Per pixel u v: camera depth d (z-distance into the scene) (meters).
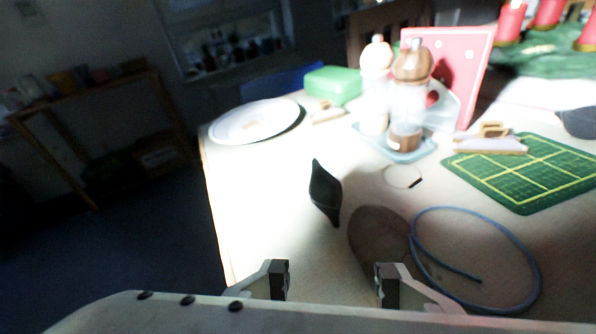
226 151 0.565
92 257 1.422
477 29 0.350
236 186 0.440
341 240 0.302
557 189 0.293
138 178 1.860
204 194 1.702
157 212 1.646
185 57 2.097
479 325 0.070
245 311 0.082
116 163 1.744
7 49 1.485
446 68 0.411
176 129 1.749
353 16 0.810
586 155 0.327
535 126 0.404
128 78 1.557
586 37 0.448
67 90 1.506
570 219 0.263
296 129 0.582
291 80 0.867
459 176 0.346
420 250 0.270
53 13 1.489
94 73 1.493
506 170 0.335
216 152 0.571
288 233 0.329
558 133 0.378
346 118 0.574
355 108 0.609
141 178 1.884
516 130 0.405
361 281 0.256
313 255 0.293
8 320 1.186
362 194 0.359
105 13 1.583
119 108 1.873
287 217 0.353
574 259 0.231
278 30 2.275
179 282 1.158
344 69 0.685
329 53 2.355
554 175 0.311
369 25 0.867
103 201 1.911
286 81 0.863
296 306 0.083
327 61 2.388
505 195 0.302
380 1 2.479
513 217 0.279
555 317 0.199
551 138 0.372
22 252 1.599
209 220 1.471
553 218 0.268
